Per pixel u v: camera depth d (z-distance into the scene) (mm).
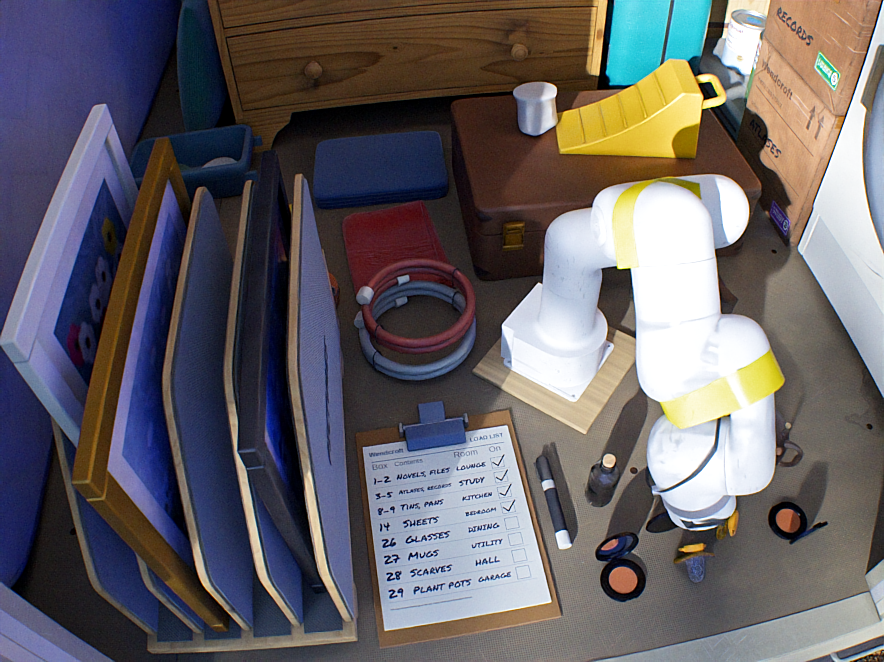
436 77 1410
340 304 1191
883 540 891
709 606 848
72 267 645
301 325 698
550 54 1403
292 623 784
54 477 968
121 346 594
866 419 1026
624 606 854
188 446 666
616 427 1029
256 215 747
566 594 867
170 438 645
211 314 811
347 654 817
